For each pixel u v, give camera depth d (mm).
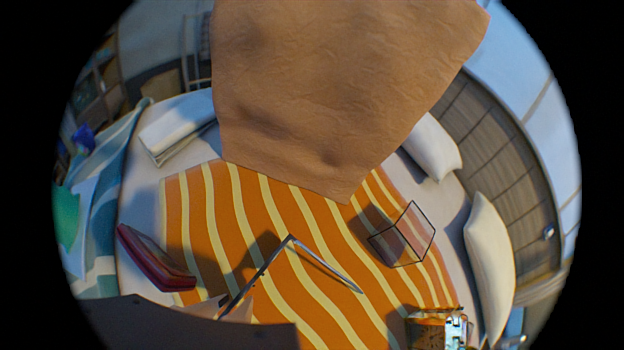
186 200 200
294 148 203
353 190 251
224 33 78
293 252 215
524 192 229
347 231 257
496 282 172
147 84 599
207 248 178
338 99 132
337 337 157
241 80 128
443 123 567
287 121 165
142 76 562
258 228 219
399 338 164
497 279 172
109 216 98
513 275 163
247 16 64
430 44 60
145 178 185
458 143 525
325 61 104
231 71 119
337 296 194
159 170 206
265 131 194
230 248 190
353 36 79
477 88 322
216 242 187
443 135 410
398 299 208
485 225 261
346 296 197
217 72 122
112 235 93
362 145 171
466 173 525
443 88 87
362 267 228
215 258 175
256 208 234
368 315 185
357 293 203
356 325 173
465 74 340
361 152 181
